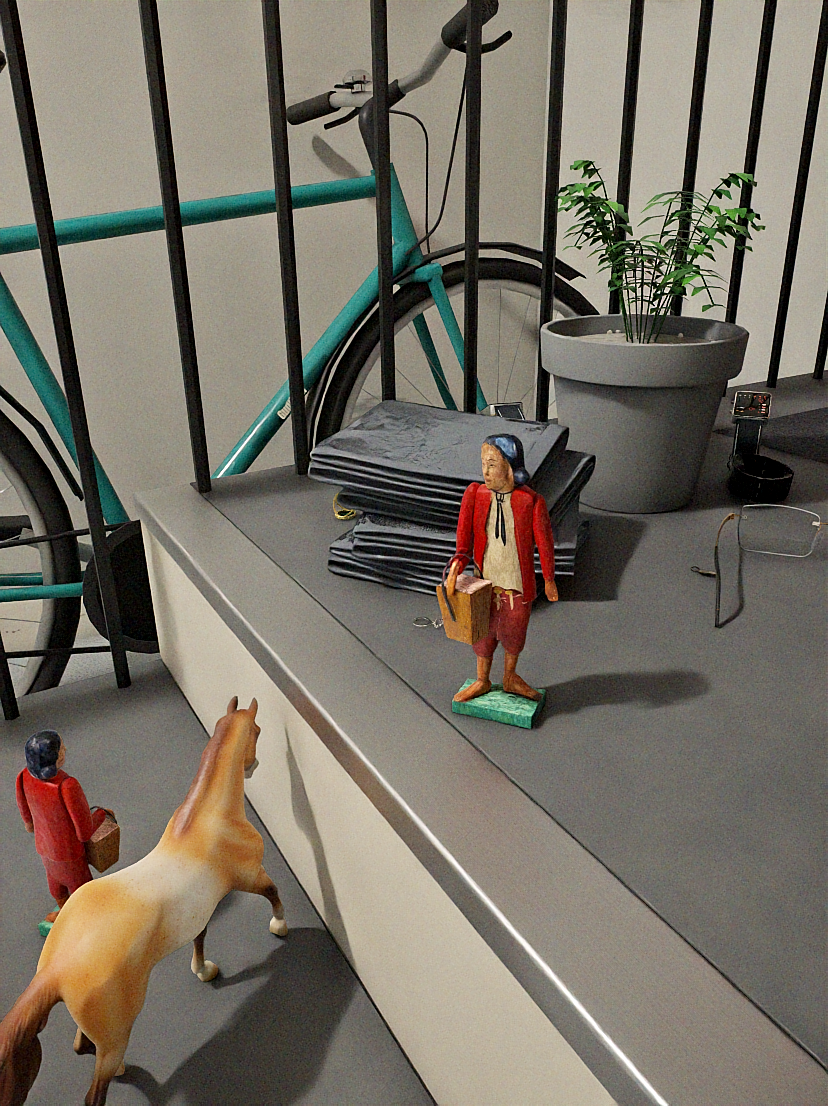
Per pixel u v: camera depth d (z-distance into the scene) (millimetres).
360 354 1316
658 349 634
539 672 485
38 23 1290
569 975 298
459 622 418
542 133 1796
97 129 1376
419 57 1607
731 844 357
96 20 1326
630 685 471
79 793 490
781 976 297
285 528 697
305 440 818
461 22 1040
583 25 1642
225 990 499
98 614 1159
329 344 1289
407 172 1670
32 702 785
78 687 808
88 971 377
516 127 1760
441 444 589
